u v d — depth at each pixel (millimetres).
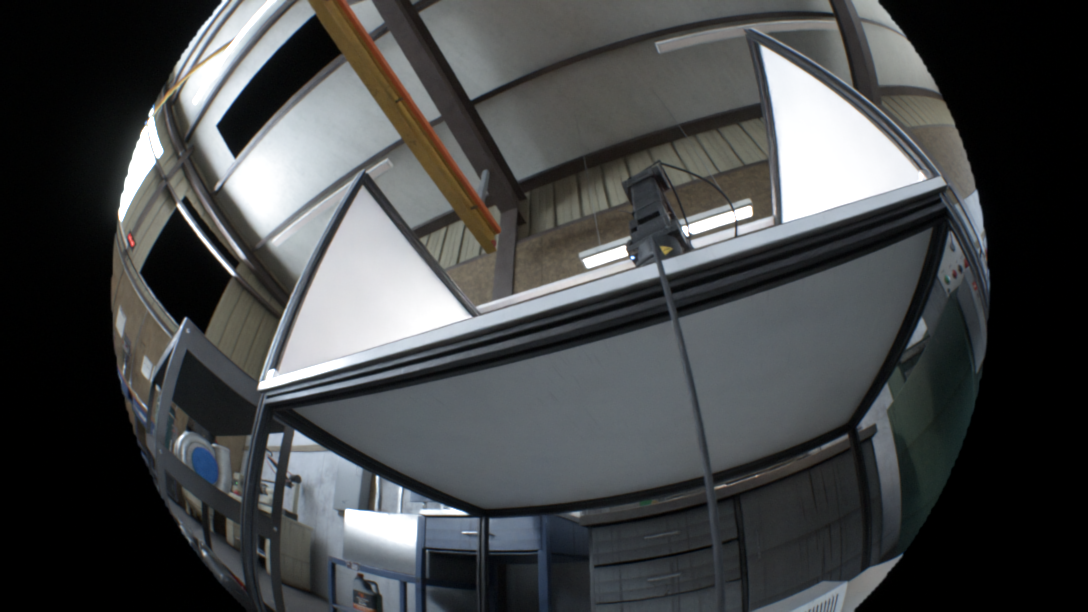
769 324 542
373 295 1229
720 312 516
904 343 577
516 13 3479
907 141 402
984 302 194
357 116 4234
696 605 986
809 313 528
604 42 3714
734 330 548
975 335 383
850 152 687
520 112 4334
